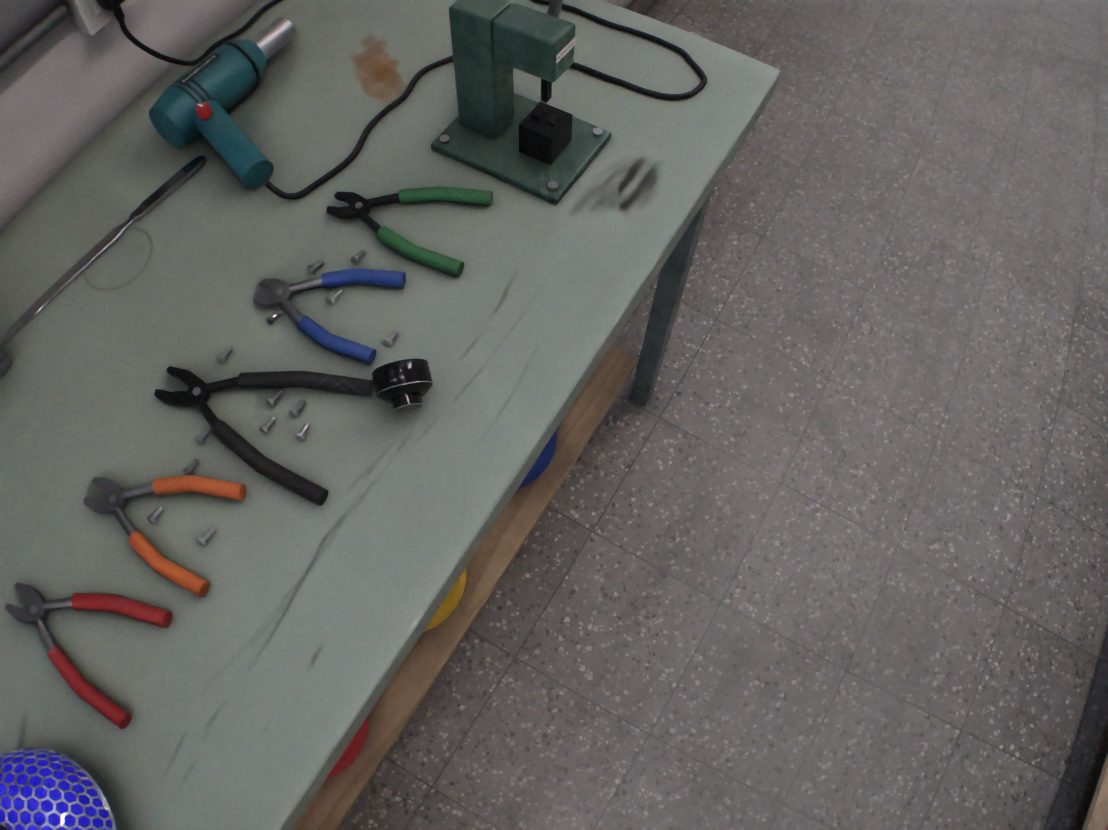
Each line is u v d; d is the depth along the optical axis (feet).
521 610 4.823
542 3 3.036
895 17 7.840
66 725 1.727
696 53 2.912
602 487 5.206
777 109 6.939
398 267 2.395
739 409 5.488
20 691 1.756
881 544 5.040
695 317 5.830
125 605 1.843
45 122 2.445
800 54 7.367
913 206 6.447
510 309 2.330
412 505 2.048
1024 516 5.130
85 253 2.424
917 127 6.946
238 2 3.017
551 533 5.056
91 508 1.980
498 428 2.154
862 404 5.526
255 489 2.055
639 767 4.387
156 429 2.128
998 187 6.635
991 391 5.603
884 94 7.149
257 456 2.049
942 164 6.724
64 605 1.844
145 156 2.633
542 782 4.339
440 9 3.020
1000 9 8.182
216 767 1.714
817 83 7.158
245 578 1.941
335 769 3.632
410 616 1.914
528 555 4.986
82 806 1.470
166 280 2.369
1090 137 7.132
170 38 2.792
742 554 5.007
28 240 2.457
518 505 4.522
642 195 2.547
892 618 4.804
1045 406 5.554
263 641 1.868
